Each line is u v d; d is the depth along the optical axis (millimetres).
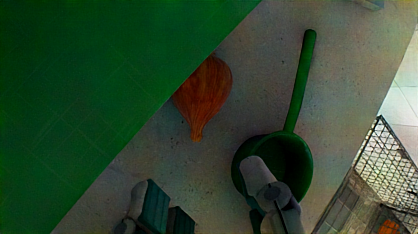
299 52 319
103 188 242
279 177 311
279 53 308
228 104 287
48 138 108
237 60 288
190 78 221
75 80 112
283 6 308
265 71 302
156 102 126
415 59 731
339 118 348
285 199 130
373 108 374
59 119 110
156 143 260
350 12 351
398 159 1239
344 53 348
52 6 106
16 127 103
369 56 368
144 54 122
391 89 901
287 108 315
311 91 328
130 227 143
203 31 133
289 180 306
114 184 246
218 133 284
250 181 147
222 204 289
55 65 108
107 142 118
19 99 103
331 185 348
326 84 337
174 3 126
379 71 377
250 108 297
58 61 108
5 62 100
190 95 225
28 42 103
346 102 352
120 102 119
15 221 103
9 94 101
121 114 120
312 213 338
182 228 171
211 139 281
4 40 99
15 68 102
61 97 110
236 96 290
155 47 124
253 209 135
